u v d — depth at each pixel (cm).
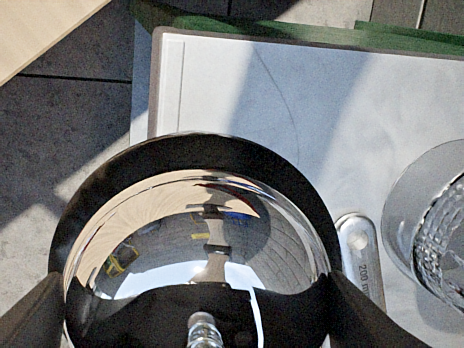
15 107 104.2
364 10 114.0
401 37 84.9
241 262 10.8
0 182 108.8
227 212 11.2
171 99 22.0
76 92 105.9
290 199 14.1
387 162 25.7
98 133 109.9
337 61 23.2
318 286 11.7
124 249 10.9
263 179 13.9
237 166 13.7
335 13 112.7
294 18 111.0
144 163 13.6
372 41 62.3
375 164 25.6
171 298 10.6
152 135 22.8
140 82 90.4
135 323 10.7
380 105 24.5
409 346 9.2
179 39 21.3
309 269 11.6
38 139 107.5
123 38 104.3
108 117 109.2
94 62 104.6
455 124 25.9
